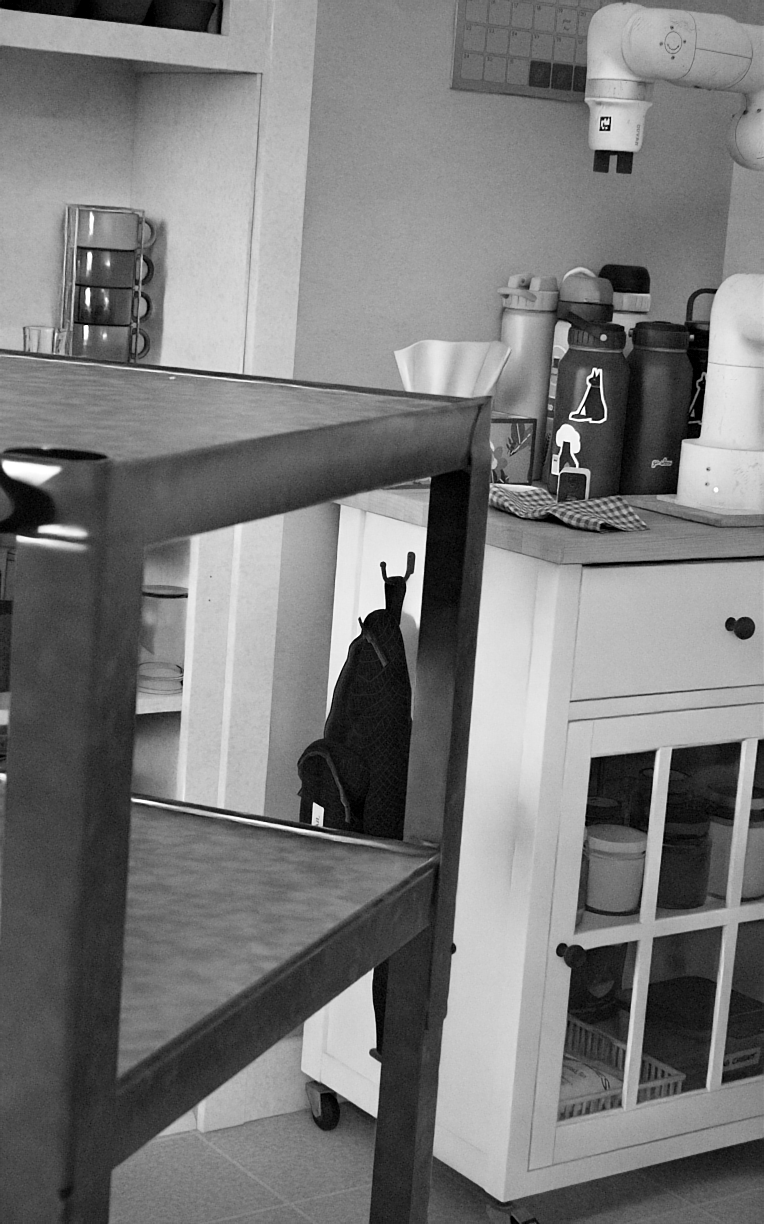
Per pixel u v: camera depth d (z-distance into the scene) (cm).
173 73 286.4
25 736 126.6
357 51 277.5
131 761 130.1
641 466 284.5
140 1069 138.5
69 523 123.9
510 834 260.9
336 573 286.6
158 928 167.3
